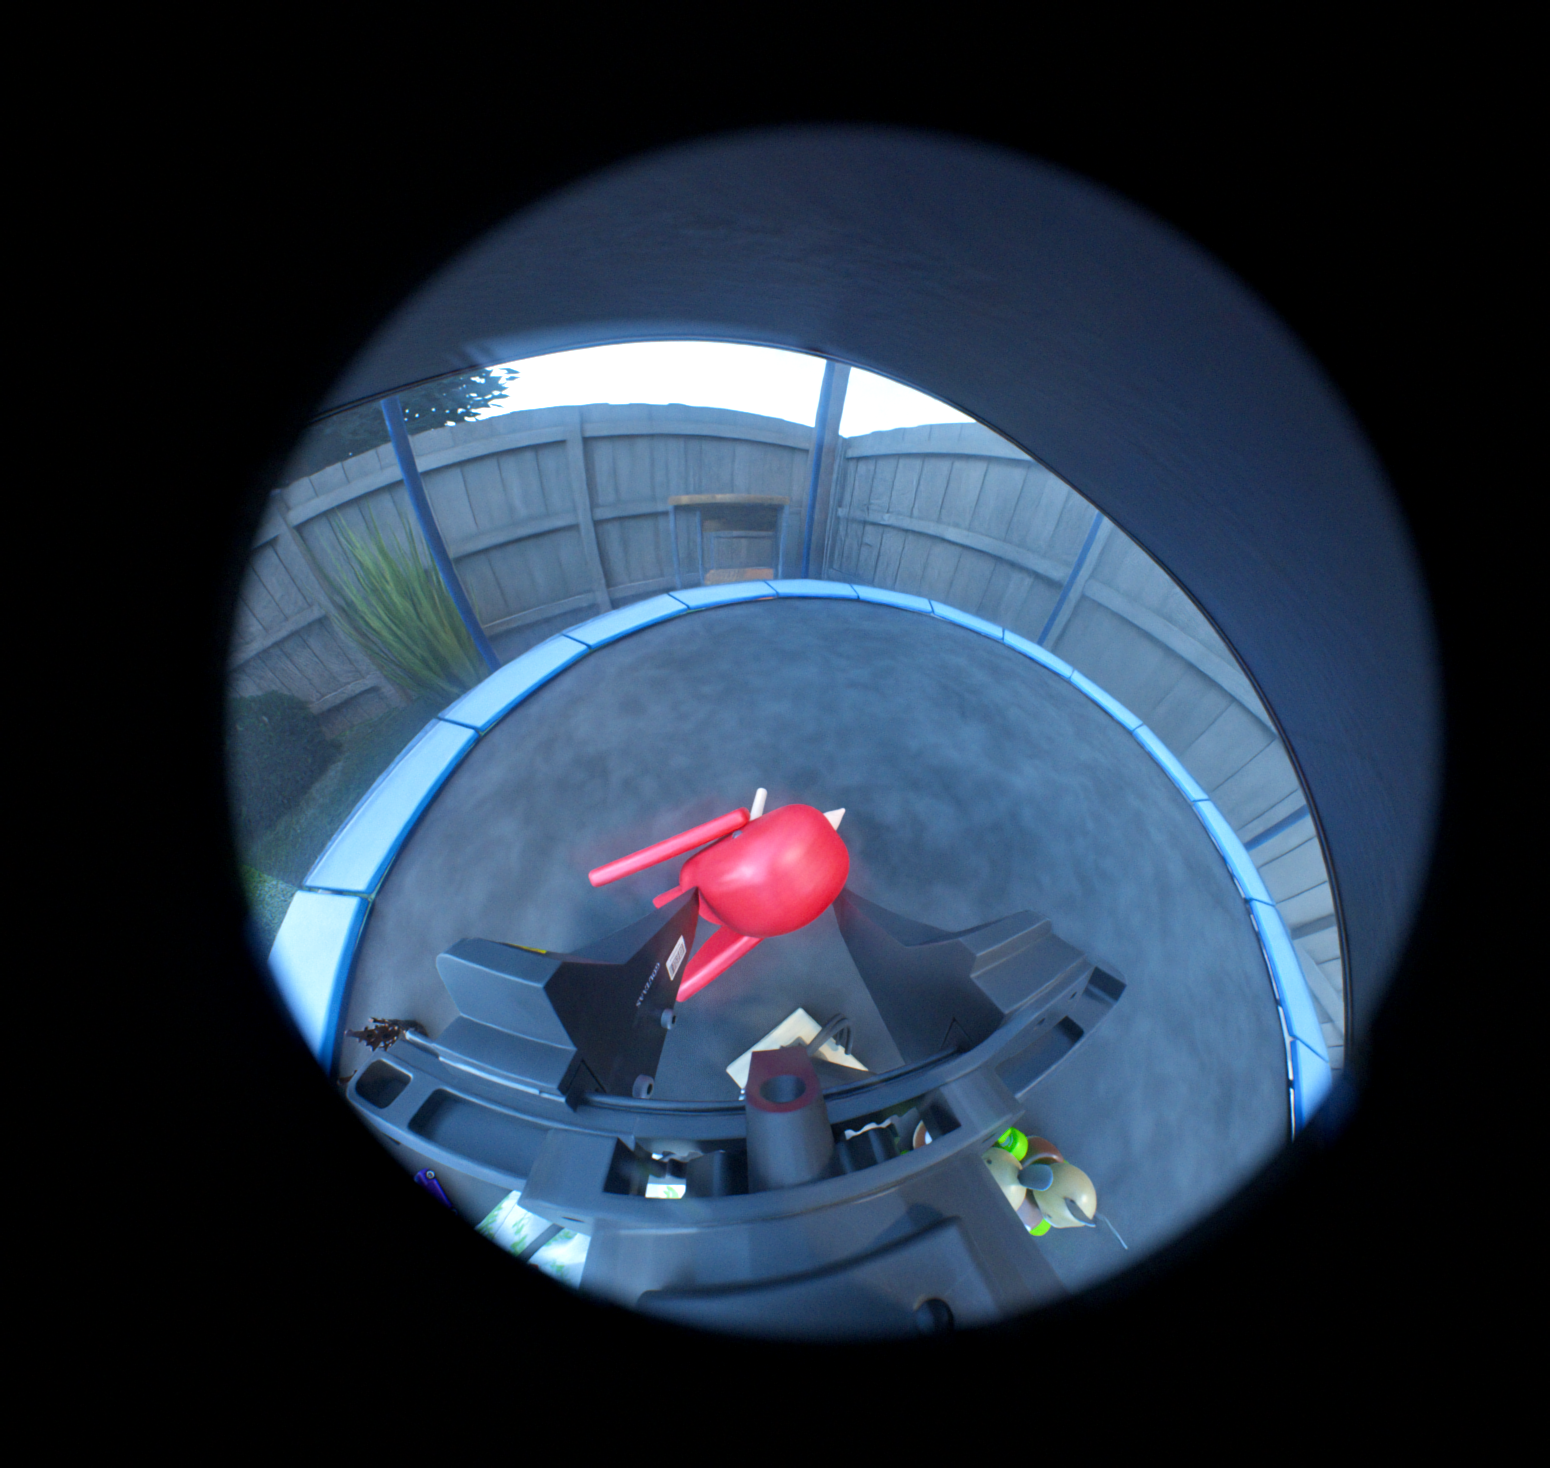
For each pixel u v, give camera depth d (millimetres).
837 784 379
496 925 135
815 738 439
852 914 85
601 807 281
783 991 187
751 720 447
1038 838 345
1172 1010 120
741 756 389
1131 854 325
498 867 177
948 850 322
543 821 240
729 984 182
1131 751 600
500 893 159
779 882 72
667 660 551
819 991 191
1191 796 443
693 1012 155
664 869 250
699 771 356
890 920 73
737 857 76
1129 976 174
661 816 296
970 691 640
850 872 289
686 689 483
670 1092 96
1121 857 320
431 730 229
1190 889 257
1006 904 269
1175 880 276
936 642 849
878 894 273
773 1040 146
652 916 63
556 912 176
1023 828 358
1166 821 393
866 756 426
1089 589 770
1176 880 276
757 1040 149
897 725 494
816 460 762
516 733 322
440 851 147
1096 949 212
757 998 178
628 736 376
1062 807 397
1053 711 662
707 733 411
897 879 288
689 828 294
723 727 426
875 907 83
